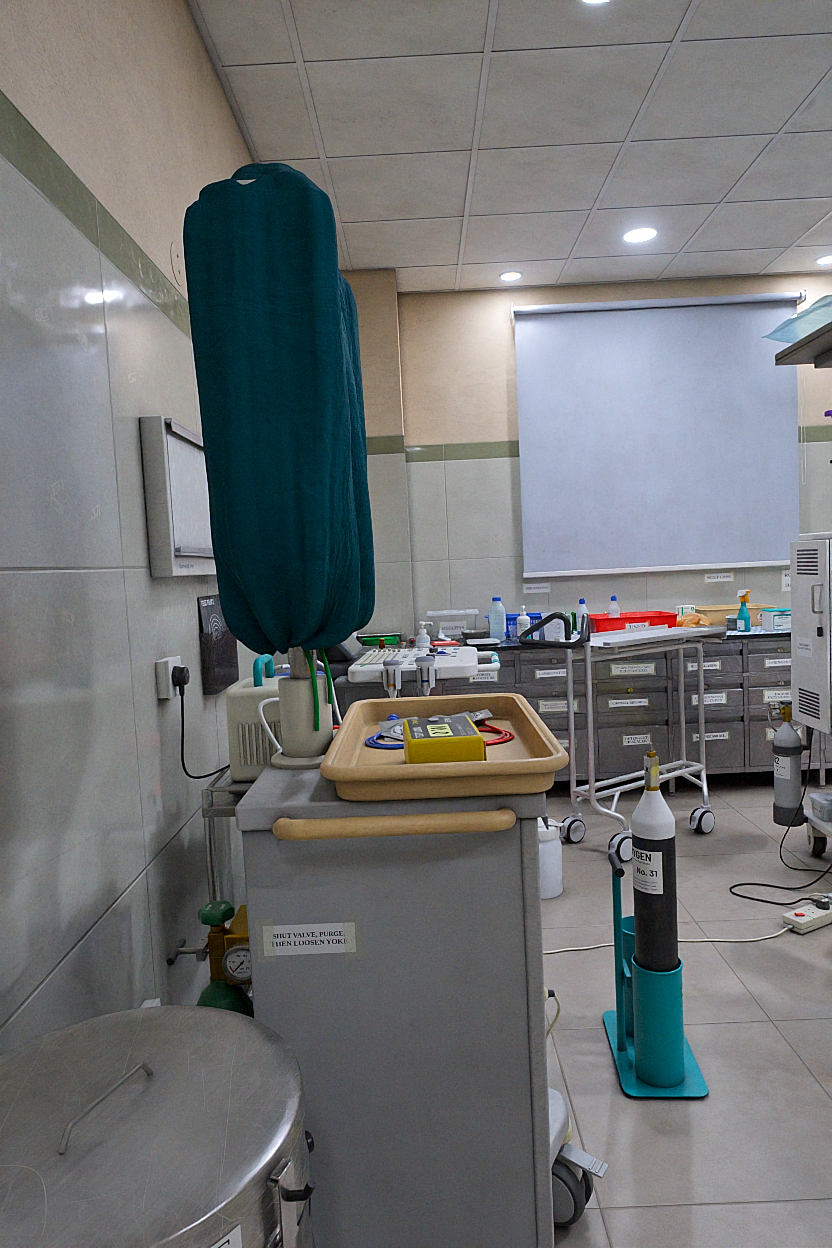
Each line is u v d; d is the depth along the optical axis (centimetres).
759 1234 148.8
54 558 125.9
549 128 300.9
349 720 129.8
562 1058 204.0
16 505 114.8
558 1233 151.2
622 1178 163.8
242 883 237.9
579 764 418.1
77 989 126.7
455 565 486.4
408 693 377.4
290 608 109.5
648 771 188.8
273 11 230.9
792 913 268.7
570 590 487.2
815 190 364.5
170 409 189.7
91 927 132.9
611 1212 155.5
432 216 372.1
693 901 291.8
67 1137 67.9
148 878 160.3
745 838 352.8
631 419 473.4
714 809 394.4
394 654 297.1
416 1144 105.8
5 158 116.4
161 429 167.6
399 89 271.7
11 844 109.0
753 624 447.7
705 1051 204.0
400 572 446.0
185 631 193.2
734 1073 194.9
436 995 104.3
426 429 481.1
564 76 268.9
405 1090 105.3
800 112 297.7
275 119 286.0
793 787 319.2
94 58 154.2
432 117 289.7
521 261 432.9
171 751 178.4
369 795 99.8
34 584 119.0
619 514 477.6
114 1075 77.8
